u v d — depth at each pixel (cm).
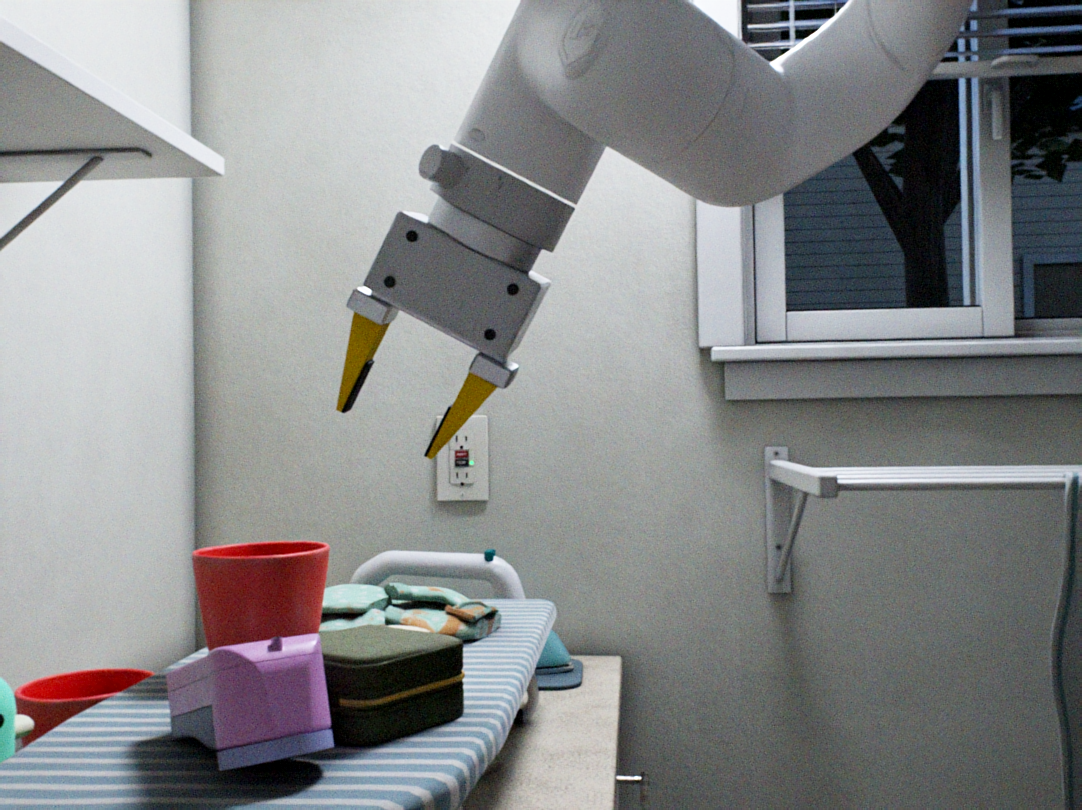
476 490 144.7
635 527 143.3
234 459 148.1
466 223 56.2
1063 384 137.9
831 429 141.4
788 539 129.3
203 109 149.4
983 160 150.6
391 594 102.8
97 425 122.2
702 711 142.1
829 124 52.2
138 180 133.4
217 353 148.6
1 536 103.6
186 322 146.7
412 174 146.8
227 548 90.0
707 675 142.1
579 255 144.6
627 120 48.3
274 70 148.7
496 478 145.0
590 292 144.4
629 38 46.3
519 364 145.0
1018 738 138.7
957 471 121.7
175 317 143.3
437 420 145.3
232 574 81.4
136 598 131.0
